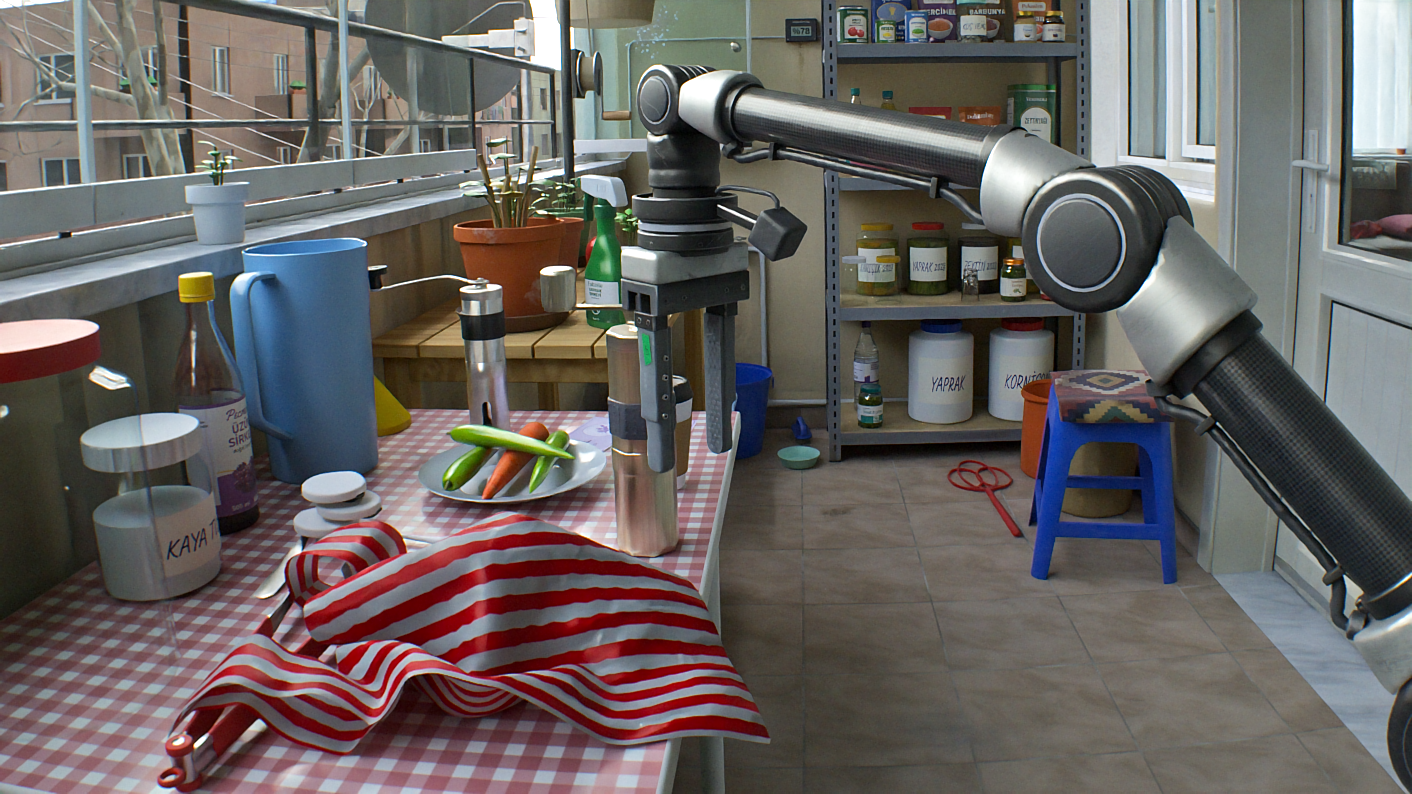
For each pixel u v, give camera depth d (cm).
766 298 341.9
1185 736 155.5
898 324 341.8
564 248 184.0
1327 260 194.7
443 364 133.1
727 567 234.2
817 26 331.6
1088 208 39.9
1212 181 238.7
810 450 313.4
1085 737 158.4
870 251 320.7
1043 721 164.4
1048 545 221.1
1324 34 192.4
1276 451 36.1
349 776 47.8
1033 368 310.9
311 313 90.7
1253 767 144.3
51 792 43.1
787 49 332.7
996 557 235.0
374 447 98.1
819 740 162.3
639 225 62.2
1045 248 41.5
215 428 78.1
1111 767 149.1
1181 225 39.9
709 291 62.6
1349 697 160.3
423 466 93.3
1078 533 219.5
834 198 300.3
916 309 303.6
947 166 46.9
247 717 50.4
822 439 332.6
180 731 50.2
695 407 215.1
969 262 321.0
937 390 312.6
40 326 54.3
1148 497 247.1
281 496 89.0
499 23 330.1
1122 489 255.1
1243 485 214.2
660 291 59.7
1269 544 214.4
